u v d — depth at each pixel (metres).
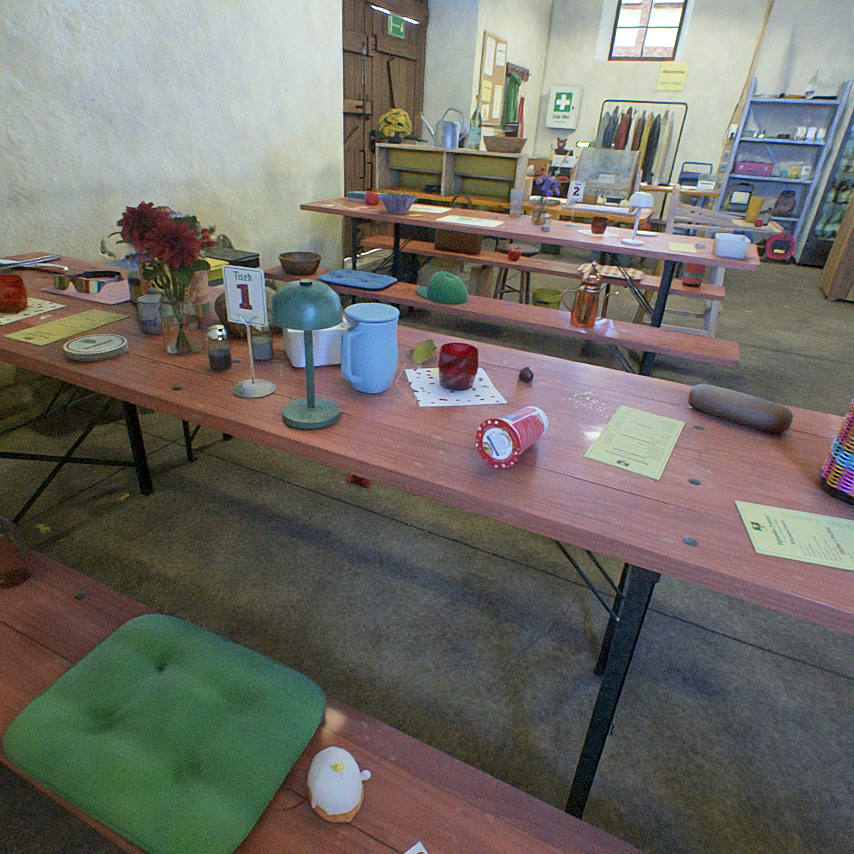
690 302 4.650
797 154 6.432
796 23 5.996
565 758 1.212
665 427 0.915
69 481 1.995
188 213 2.802
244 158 3.039
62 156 2.198
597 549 0.675
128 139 2.424
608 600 1.629
